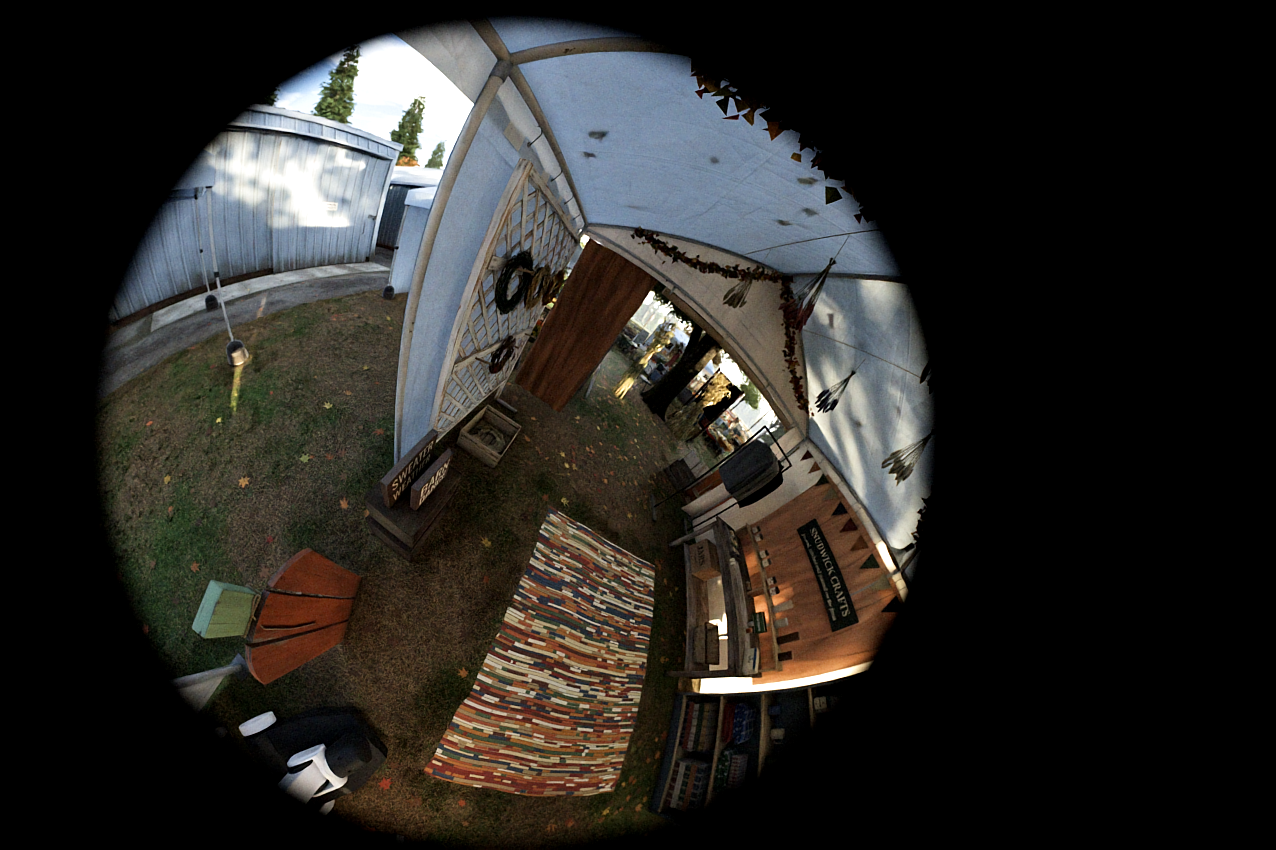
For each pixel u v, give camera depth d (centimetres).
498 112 24.6
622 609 148.8
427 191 211.6
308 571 42.2
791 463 152.4
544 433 263.5
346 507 123.0
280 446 119.6
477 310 111.9
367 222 375.4
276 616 25.6
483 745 55.0
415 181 488.6
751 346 141.0
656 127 24.3
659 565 196.7
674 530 244.7
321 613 49.8
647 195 73.7
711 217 68.4
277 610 26.4
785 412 147.5
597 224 142.4
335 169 196.5
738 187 33.5
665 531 237.3
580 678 100.1
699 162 32.1
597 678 101.9
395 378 220.6
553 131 39.0
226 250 135.7
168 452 53.5
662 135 26.9
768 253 72.7
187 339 96.1
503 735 62.2
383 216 594.4
